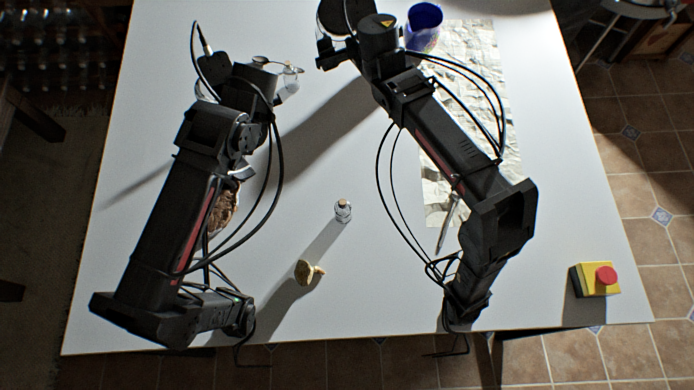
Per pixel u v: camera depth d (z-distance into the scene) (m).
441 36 1.179
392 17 0.617
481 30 1.187
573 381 1.639
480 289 0.686
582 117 1.071
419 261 0.923
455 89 1.107
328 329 0.867
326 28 0.772
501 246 0.538
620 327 1.719
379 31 0.596
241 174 0.998
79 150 2.044
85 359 1.677
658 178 1.985
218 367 1.662
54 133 1.997
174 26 1.196
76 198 1.944
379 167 1.016
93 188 1.964
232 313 0.712
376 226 0.956
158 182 1.002
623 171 2.000
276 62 1.127
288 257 0.927
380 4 1.229
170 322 0.460
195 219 0.452
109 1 1.712
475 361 1.668
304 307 0.884
